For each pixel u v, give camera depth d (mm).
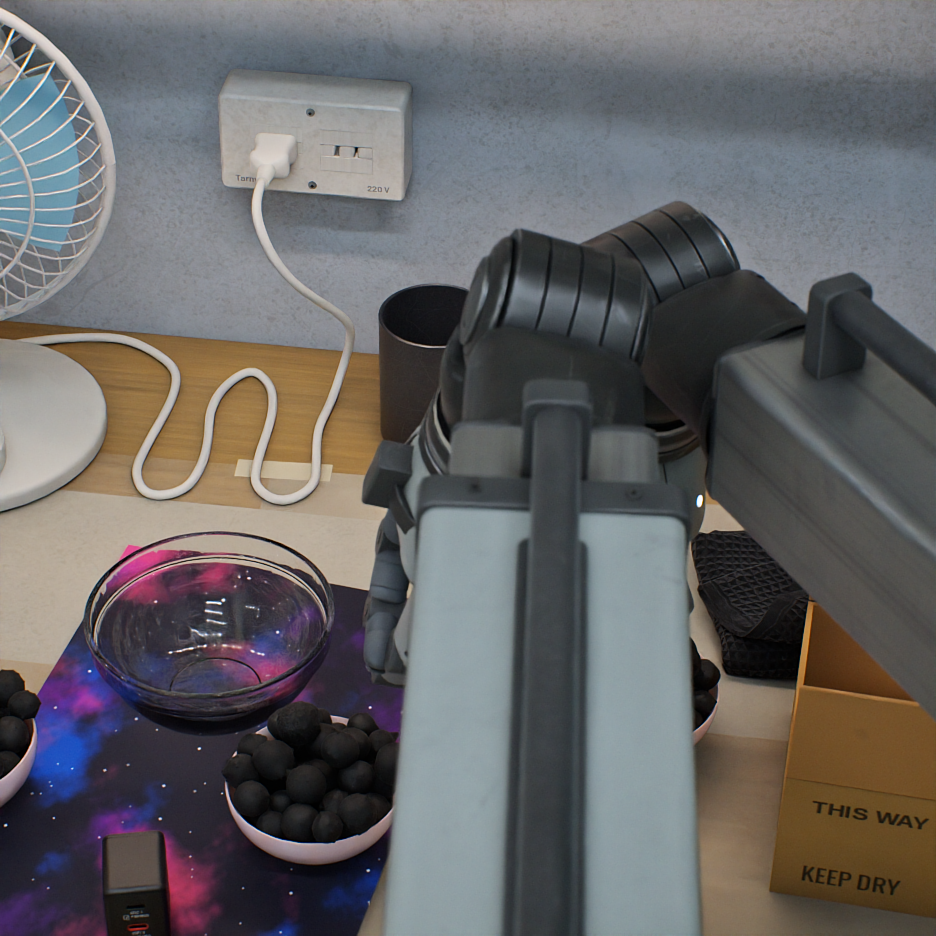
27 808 1248
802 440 830
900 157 1458
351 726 1228
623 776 637
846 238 1500
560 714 615
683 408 914
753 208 1495
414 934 594
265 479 1486
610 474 745
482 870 611
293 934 1181
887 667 818
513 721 648
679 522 719
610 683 664
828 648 1282
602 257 851
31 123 1297
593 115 1468
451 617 684
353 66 1469
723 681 1342
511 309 830
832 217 1492
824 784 1157
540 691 622
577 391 719
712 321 903
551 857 577
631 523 717
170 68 1488
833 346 849
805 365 860
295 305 1591
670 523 717
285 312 1596
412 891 605
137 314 1614
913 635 796
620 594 692
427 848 616
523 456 730
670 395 921
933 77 1421
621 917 600
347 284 1574
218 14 1459
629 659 671
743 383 860
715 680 1270
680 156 1478
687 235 955
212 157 1525
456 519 717
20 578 1403
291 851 1179
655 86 1450
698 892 611
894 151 1456
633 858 615
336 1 1442
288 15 1453
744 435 868
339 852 1182
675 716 655
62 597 1390
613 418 780
